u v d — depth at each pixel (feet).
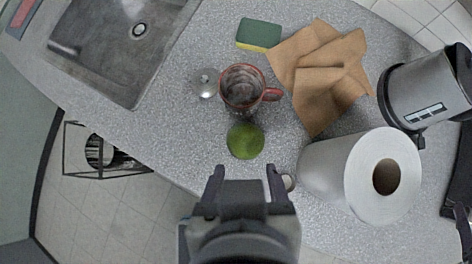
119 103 1.483
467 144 1.237
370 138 0.672
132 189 4.351
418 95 1.065
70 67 1.544
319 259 4.082
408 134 1.352
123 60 2.134
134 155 1.444
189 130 1.457
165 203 4.305
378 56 1.498
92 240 4.206
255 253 0.313
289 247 0.428
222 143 1.442
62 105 1.510
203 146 1.442
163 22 2.177
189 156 1.436
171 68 1.516
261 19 1.549
